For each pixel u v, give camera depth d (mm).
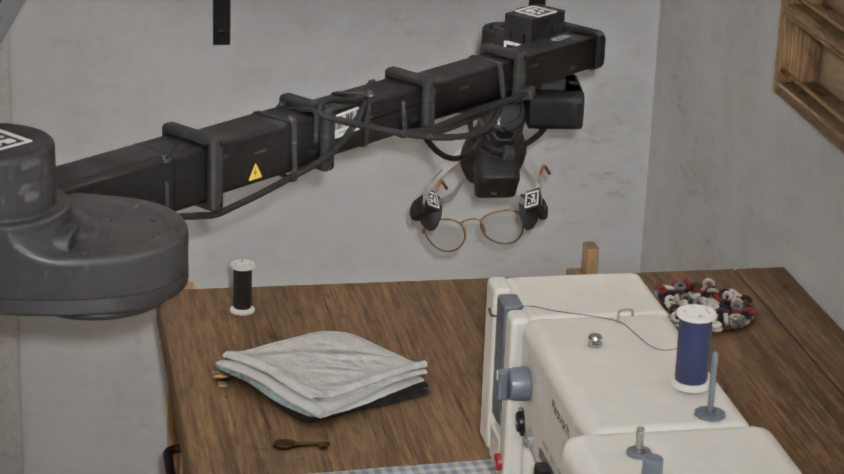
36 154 1393
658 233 3053
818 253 2445
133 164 1573
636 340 1580
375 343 2288
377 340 2296
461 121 1845
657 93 3036
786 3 2358
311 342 2240
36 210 1403
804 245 2488
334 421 2104
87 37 2871
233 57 2919
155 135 2937
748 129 2665
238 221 3005
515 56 1895
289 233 3026
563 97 2016
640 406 1472
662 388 1501
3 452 3047
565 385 1507
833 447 2090
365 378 2143
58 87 2888
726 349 2307
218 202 1634
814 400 2192
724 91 2750
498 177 2084
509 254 3101
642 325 1607
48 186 1410
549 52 1939
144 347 3046
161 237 1438
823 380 2240
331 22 2927
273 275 3044
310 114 1711
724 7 2739
